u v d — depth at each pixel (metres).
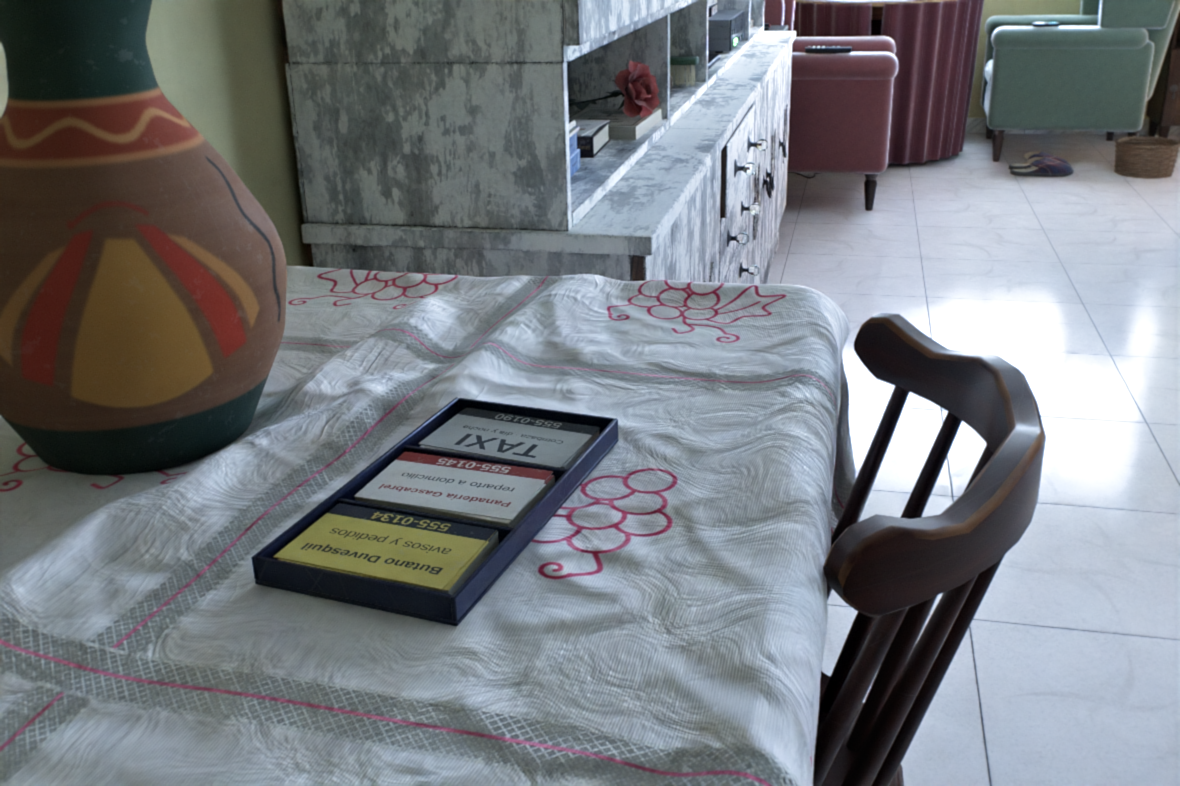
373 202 1.472
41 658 0.572
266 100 1.422
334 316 1.069
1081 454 2.485
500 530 0.655
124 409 0.716
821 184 5.072
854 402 2.786
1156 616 1.909
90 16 0.683
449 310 1.031
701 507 0.700
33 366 0.692
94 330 0.683
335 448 0.787
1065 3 5.831
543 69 1.359
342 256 1.511
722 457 0.763
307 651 0.572
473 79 1.383
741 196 2.524
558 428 0.784
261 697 0.539
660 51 2.059
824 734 0.721
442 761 0.492
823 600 0.622
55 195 0.682
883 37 4.915
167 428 0.741
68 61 0.690
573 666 0.554
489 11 1.348
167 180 0.709
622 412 0.841
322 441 0.789
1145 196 4.692
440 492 0.698
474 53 1.371
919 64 5.154
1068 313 3.357
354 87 1.421
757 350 0.952
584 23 1.357
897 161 5.317
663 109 2.096
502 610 0.602
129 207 0.691
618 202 1.566
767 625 0.562
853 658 0.992
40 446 0.750
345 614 0.602
